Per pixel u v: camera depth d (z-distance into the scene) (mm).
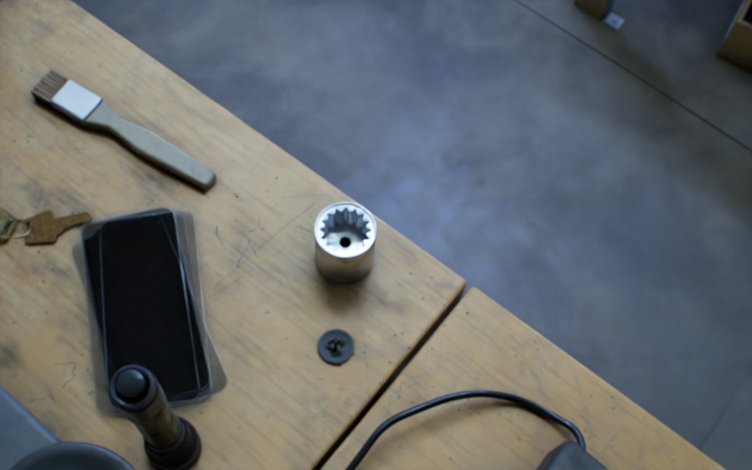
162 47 1826
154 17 1856
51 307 634
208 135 693
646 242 1681
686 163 1753
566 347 1595
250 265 651
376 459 599
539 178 1728
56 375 615
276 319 636
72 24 733
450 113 1780
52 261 648
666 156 1758
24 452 565
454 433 607
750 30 1753
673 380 1576
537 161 1743
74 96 691
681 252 1676
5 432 570
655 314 1625
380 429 591
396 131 1760
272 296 642
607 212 1704
